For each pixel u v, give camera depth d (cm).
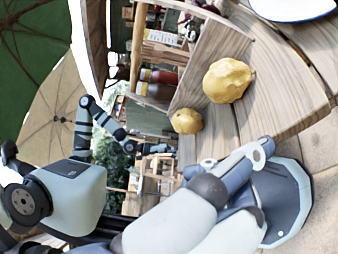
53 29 85.7
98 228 31.2
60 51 109.9
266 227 36.2
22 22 39.0
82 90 250.8
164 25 211.1
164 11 183.0
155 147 57.0
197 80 22.9
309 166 37.3
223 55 17.4
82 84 244.8
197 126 26.8
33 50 71.3
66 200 21.9
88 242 26.0
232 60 13.7
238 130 18.4
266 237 34.6
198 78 22.5
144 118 245.2
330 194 17.4
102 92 334.4
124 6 199.8
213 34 14.6
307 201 23.6
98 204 32.3
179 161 42.3
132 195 378.3
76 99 242.5
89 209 26.0
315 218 20.8
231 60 13.7
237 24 16.9
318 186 27.4
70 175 28.7
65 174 28.1
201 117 28.5
